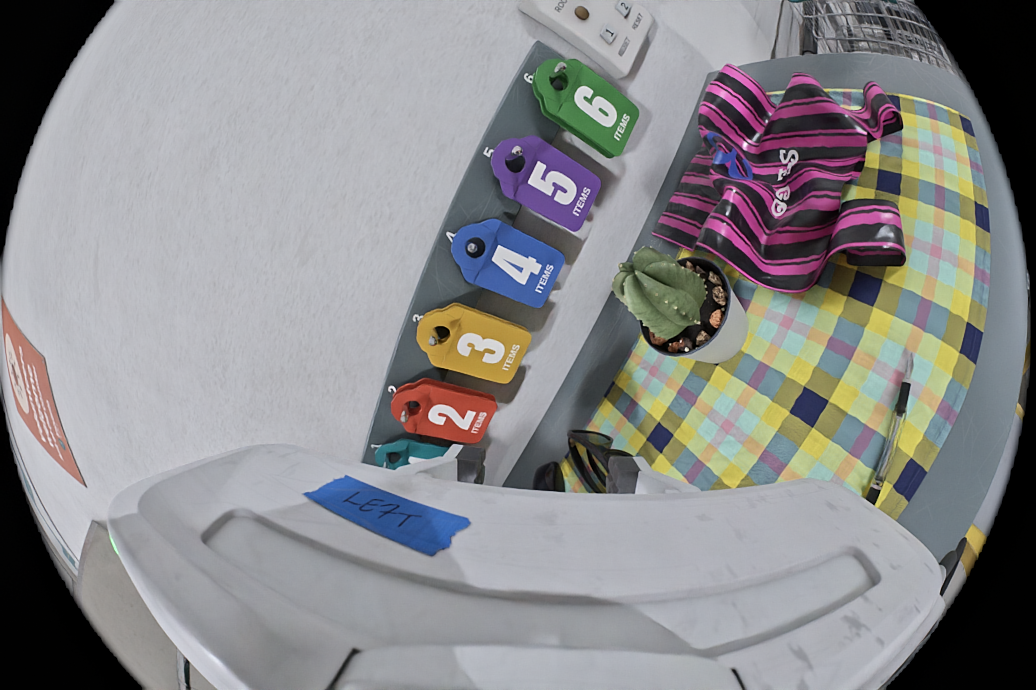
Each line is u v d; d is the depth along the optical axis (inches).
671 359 13.95
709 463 10.58
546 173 13.70
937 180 3.30
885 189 5.75
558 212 14.64
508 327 15.51
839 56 6.30
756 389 9.86
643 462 4.41
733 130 11.75
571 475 17.27
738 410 10.27
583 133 12.82
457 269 15.01
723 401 10.97
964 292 2.72
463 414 16.71
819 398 7.55
